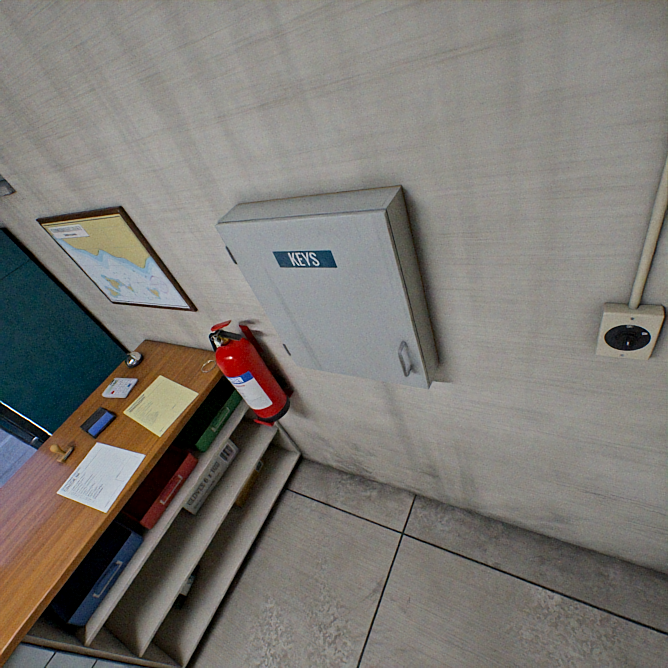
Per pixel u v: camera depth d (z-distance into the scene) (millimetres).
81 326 1963
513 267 750
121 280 1529
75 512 1274
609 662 1293
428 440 1433
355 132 687
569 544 1564
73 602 1358
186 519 1774
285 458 2183
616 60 473
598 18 453
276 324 1098
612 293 700
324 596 1718
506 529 1676
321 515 1992
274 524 2038
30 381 1797
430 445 1456
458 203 702
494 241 727
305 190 831
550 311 787
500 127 582
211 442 1688
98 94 881
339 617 1642
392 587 1659
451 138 625
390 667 1471
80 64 839
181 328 1656
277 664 1593
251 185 886
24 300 1743
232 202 954
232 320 1404
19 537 1274
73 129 1008
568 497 1302
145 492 1609
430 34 535
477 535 1696
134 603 1569
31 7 781
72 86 897
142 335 1932
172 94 794
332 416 1648
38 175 1250
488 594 1534
